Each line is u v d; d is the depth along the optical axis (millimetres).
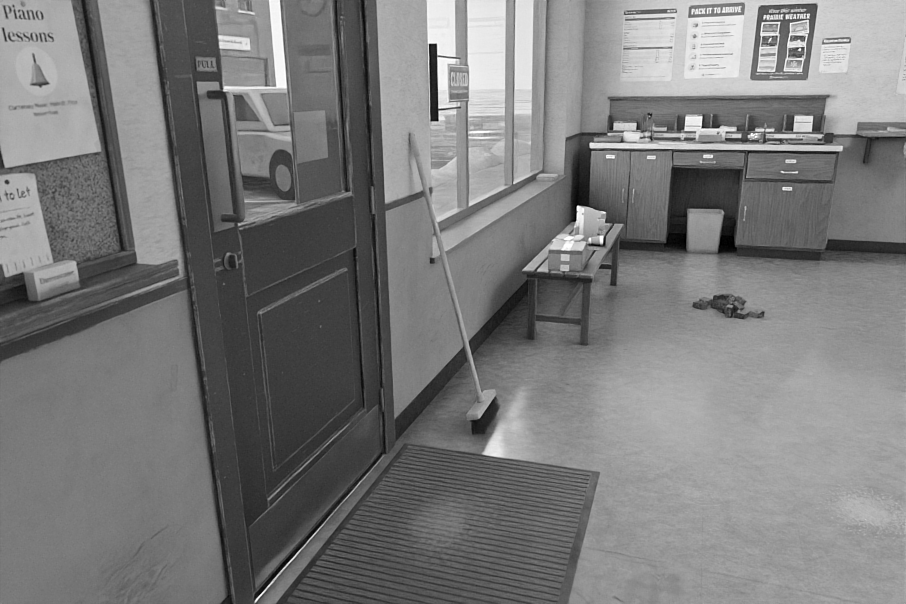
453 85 3234
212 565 1870
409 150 2878
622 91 6515
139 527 1601
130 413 1545
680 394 3414
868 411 3211
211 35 1688
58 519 1388
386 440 2869
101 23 1383
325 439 2435
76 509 1428
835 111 6000
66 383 1378
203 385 1755
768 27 5984
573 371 3708
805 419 3143
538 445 2947
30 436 1312
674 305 4797
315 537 2361
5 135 1195
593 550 2275
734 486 2626
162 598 1695
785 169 5768
